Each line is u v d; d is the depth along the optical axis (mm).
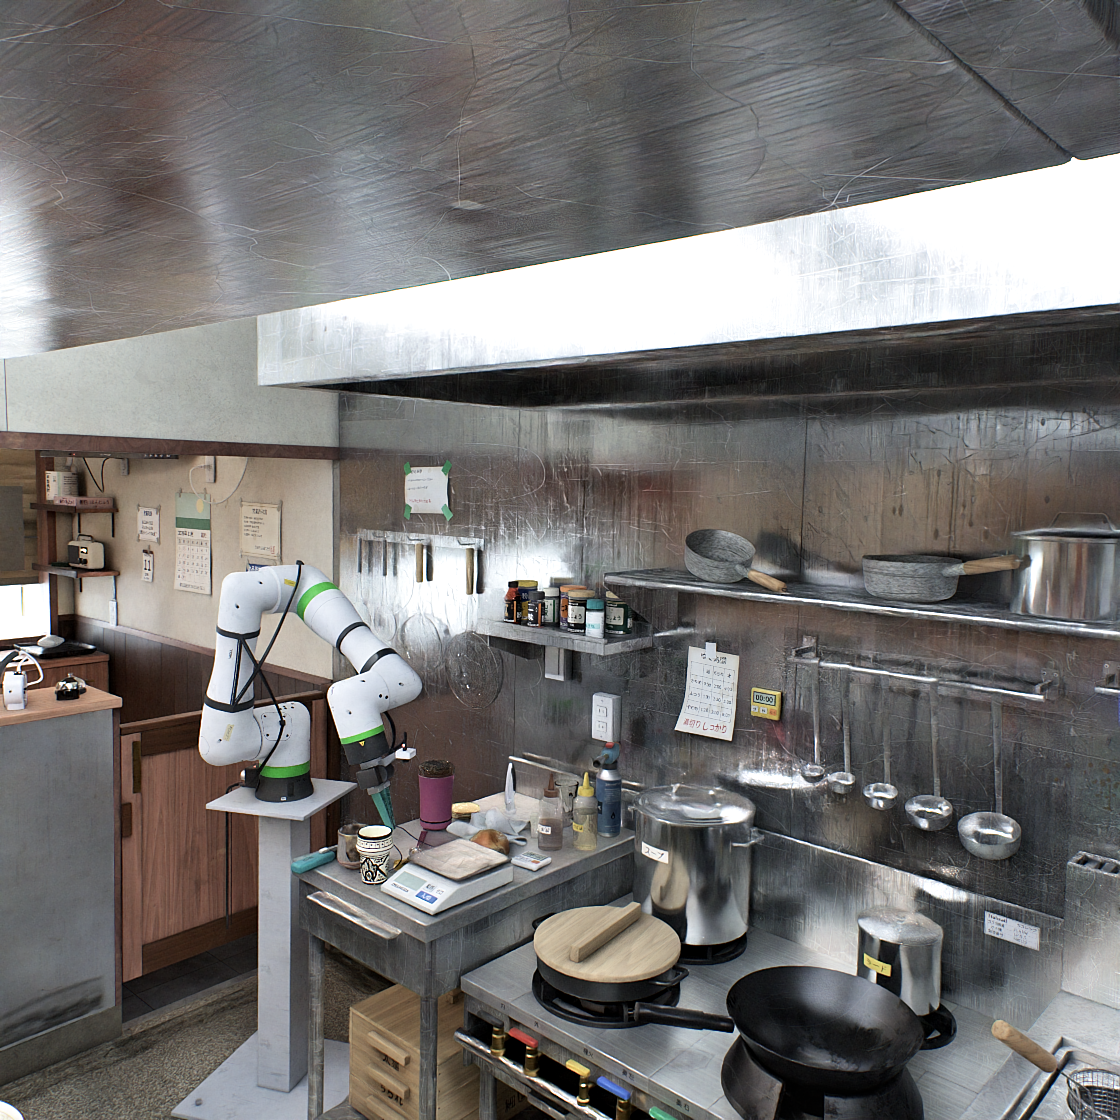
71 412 2771
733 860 2154
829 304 1264
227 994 3251
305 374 2070
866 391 2056
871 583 1922
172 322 499
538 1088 1907
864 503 2136
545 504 2780
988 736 1986
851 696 2180
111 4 161
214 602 4083
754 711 2329
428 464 3116
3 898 2738
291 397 3282
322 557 3540
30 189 269
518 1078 1945
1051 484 1884
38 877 2801
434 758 3170
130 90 197
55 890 2839
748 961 2180
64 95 201
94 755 2888
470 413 2971
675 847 2142
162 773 3061
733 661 2382
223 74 187
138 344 2895
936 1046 1869
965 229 1147
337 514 3469
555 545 2762
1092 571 1632
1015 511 1929
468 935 2114
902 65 178
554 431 2742
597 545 2656
